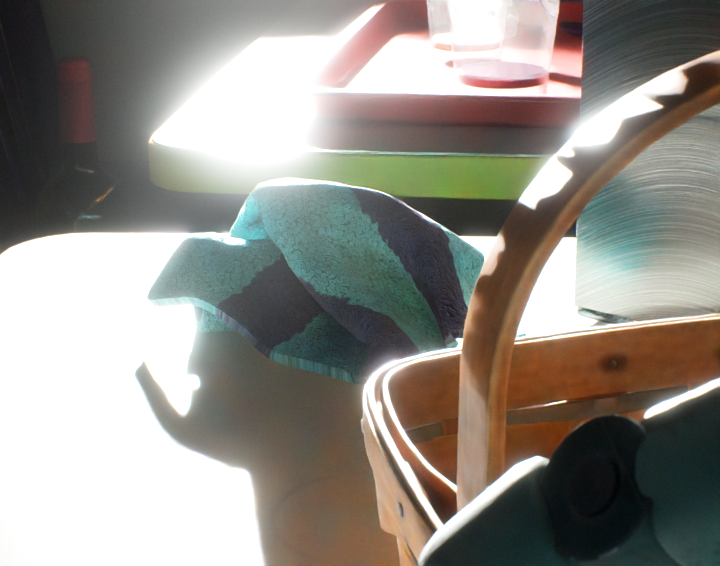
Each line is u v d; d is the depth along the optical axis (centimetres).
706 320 37.2
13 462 49.3
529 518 17.6
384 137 92.1
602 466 17.3
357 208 58.8
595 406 36.9
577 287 60.9
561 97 91.6
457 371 35.7
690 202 56.6
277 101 102.4
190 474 48.3
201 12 238.3
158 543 44.0
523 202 25.7
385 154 88.8
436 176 88.6
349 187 59.4
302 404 53.6
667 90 25.2
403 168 88.7
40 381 55.8
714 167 55.7
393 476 30.3
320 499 46.6
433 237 57.8
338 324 58.9
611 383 37.0
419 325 57.5
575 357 36.6
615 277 59.6
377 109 94.7
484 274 25.9
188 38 239.7
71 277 67.3
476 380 25.6
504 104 93.1
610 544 16.9
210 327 59.3
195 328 61.0
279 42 124.5
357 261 58.5
